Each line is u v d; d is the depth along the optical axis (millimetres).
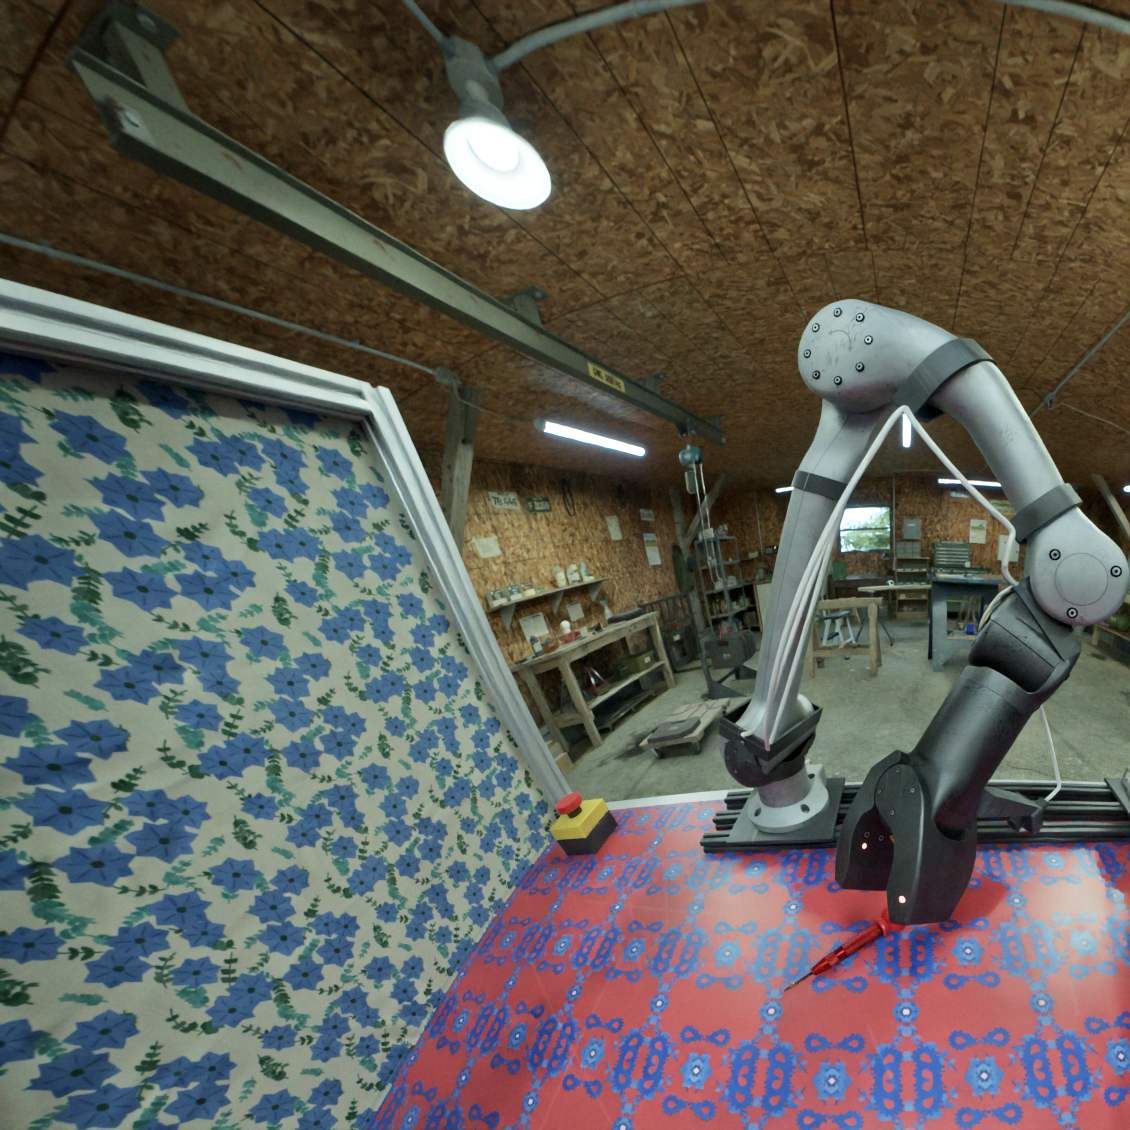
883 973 330
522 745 371
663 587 3600
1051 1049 281
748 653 2937
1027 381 1458
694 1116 227
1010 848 453
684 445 2023
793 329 897
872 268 585
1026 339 1016
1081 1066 269
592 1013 273
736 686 3265
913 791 266
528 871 402
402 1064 179
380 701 167
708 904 378
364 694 150
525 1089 207
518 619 1771
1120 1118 237
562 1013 267
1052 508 171
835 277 613
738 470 3134
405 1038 189
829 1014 300
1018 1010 307
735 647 2774
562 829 393
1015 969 336
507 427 862
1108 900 396
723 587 4499
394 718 185
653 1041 265
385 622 152
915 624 5488
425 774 231
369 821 171
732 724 326
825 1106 245
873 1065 271
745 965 328
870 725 2464
